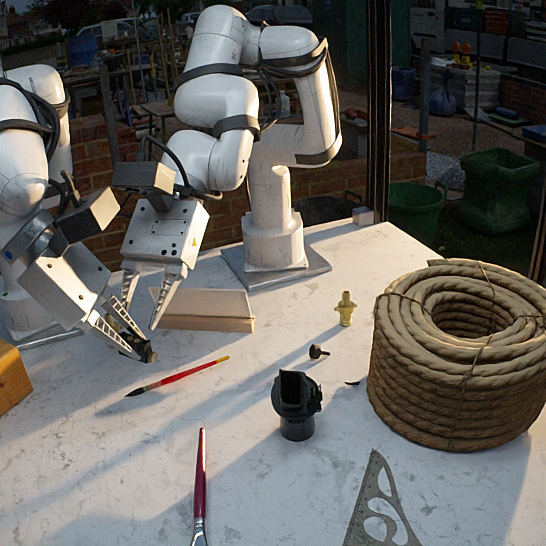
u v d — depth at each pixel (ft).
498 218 9.470
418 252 3.646
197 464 1.994
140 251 2.220
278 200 3.265
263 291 3.284
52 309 1.837
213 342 2.839
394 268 3.460
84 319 1.879
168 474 2.036
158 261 2.227
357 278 3.368
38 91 2.208
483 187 9.426
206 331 2.932
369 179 3.980
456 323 2.488
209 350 2.777
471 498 1.832
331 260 3.599
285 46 2.501
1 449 2.125
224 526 1.806
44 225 1.807
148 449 2.161
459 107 19.639
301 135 2.971
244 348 2.780
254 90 2.375
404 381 2.081
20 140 1.665
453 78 19.477
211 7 2.351
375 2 3.233
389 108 3.665
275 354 2.723
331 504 1.878
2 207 1.648
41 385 2.542
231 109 2.298
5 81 1.763
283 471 2.038
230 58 2.372
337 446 2.143
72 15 50.093
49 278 1.771
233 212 8.878
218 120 2.371
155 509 1.875
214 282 3.412
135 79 22.960
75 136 6.927
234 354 2.738
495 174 9.011
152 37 38.483
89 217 1.706
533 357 1.864
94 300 1.922
